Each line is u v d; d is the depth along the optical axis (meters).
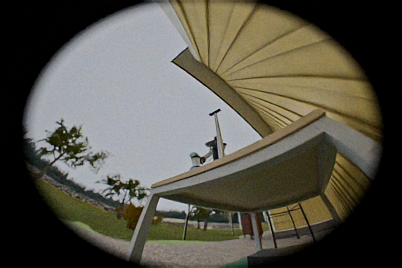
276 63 0.280
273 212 1.975
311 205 1.493
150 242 1.134
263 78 0.462
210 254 0.809
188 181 0.383
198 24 0.314
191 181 0.371
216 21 0.228
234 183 0.430
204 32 0.355
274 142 0.260
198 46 0.722
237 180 0.409
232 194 0.541
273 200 0.706
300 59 0.177
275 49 0.199
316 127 0.193
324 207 1.237
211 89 1.981
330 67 0.122
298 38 0.111
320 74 0.165
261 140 0.290
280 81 0.353
